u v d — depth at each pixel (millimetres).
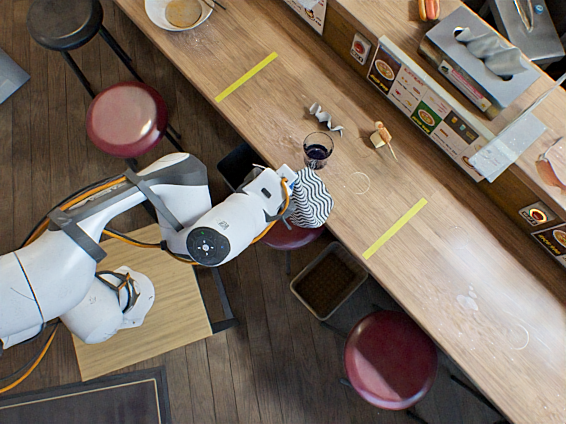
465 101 951
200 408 1803
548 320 1023
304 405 1805
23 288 514
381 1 1019
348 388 1821
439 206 1096
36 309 527
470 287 1044
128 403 1803
